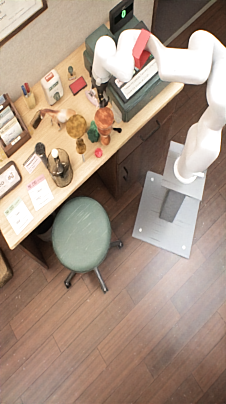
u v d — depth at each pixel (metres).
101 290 2.086
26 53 1.450
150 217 2.180
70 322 2.046
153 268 2.100
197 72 0.966
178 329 1.988
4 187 1.474
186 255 2.094
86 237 1.635
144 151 1.862
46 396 1.941
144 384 1.920
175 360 1.943
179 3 2.667
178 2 2.670
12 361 2.009
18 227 1.421
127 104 1.435
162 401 1.889
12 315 2.084
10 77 1.478
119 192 2.066
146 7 1.854
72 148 1.508
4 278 2.147
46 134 1.538
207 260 2.088
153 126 1.686
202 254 2.101
